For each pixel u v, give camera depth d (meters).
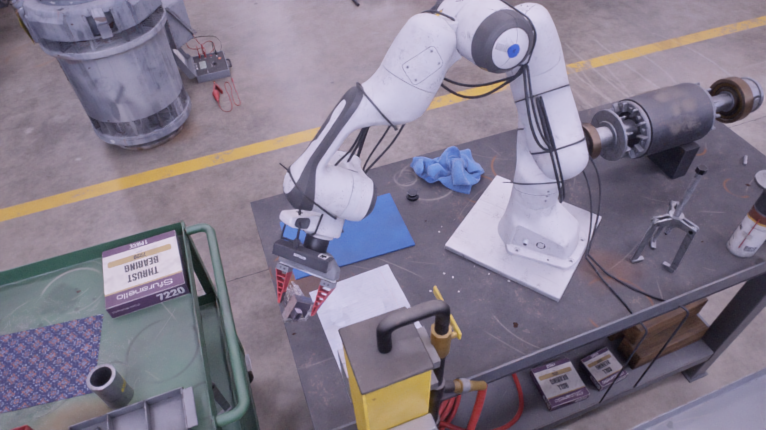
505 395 1.775
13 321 1.299
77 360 1.219
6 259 2.535
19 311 1.318
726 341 1.801
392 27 3.935
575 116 1.046
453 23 0.879
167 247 1.387
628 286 1.269
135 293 1.290
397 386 0.701
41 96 3.482
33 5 2.404
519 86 1.005
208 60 3.620
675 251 1.341
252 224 2.637
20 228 2.672
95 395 1.161
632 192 1.487
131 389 1.157
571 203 1.466
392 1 4.222
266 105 3.318
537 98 0.988
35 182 2.905
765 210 1.206
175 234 1.420
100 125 2.888
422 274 1.319
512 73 0.991
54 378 1.189
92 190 2.845
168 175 2.906
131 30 2.526
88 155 3.047
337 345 1.193
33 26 2.413
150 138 2.952
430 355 0.747
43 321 1.296
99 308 1.317
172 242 1.398
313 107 3.286
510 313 1.235
